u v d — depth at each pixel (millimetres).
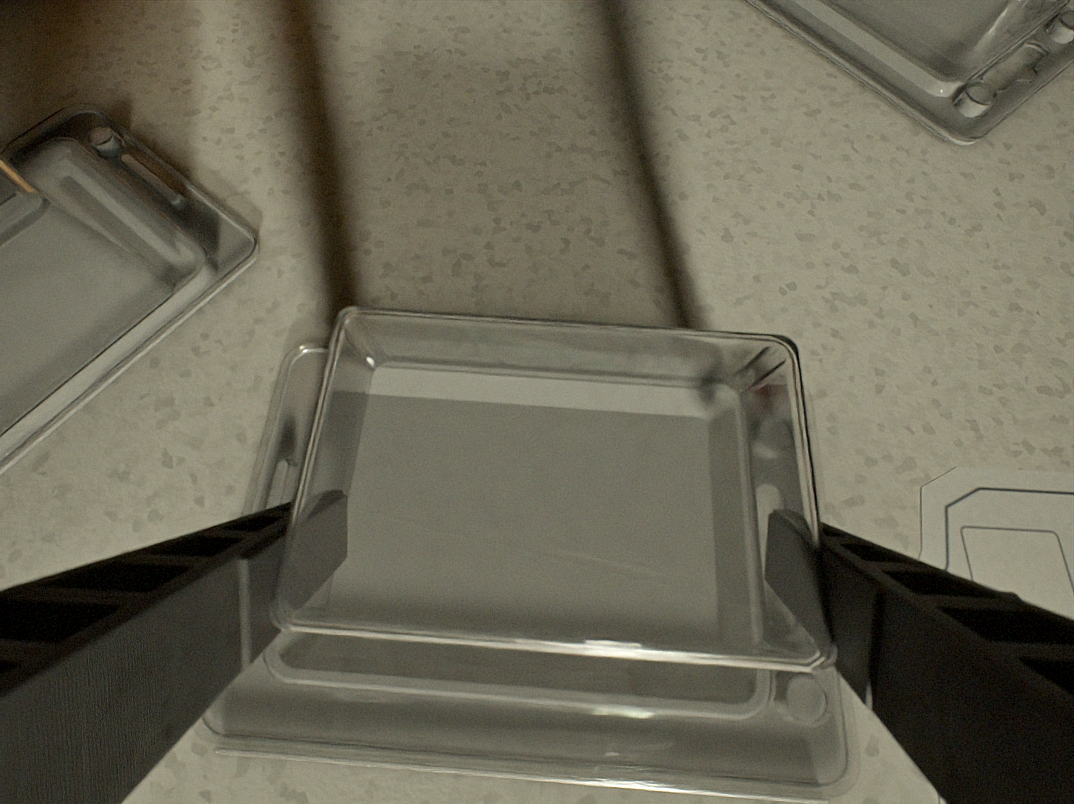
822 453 123
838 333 134
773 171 154
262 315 135
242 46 171
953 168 154
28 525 116
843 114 162
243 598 70
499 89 165
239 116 160
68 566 113
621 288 139
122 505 118
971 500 118
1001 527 116
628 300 138
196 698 62
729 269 141
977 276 141
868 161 155
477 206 148
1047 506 118
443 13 178
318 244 143
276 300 137
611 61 170
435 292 138
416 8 179
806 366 131
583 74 168
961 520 117
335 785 99
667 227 146
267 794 98
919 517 118
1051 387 129
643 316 136
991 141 158
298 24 175
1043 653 50
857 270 141
